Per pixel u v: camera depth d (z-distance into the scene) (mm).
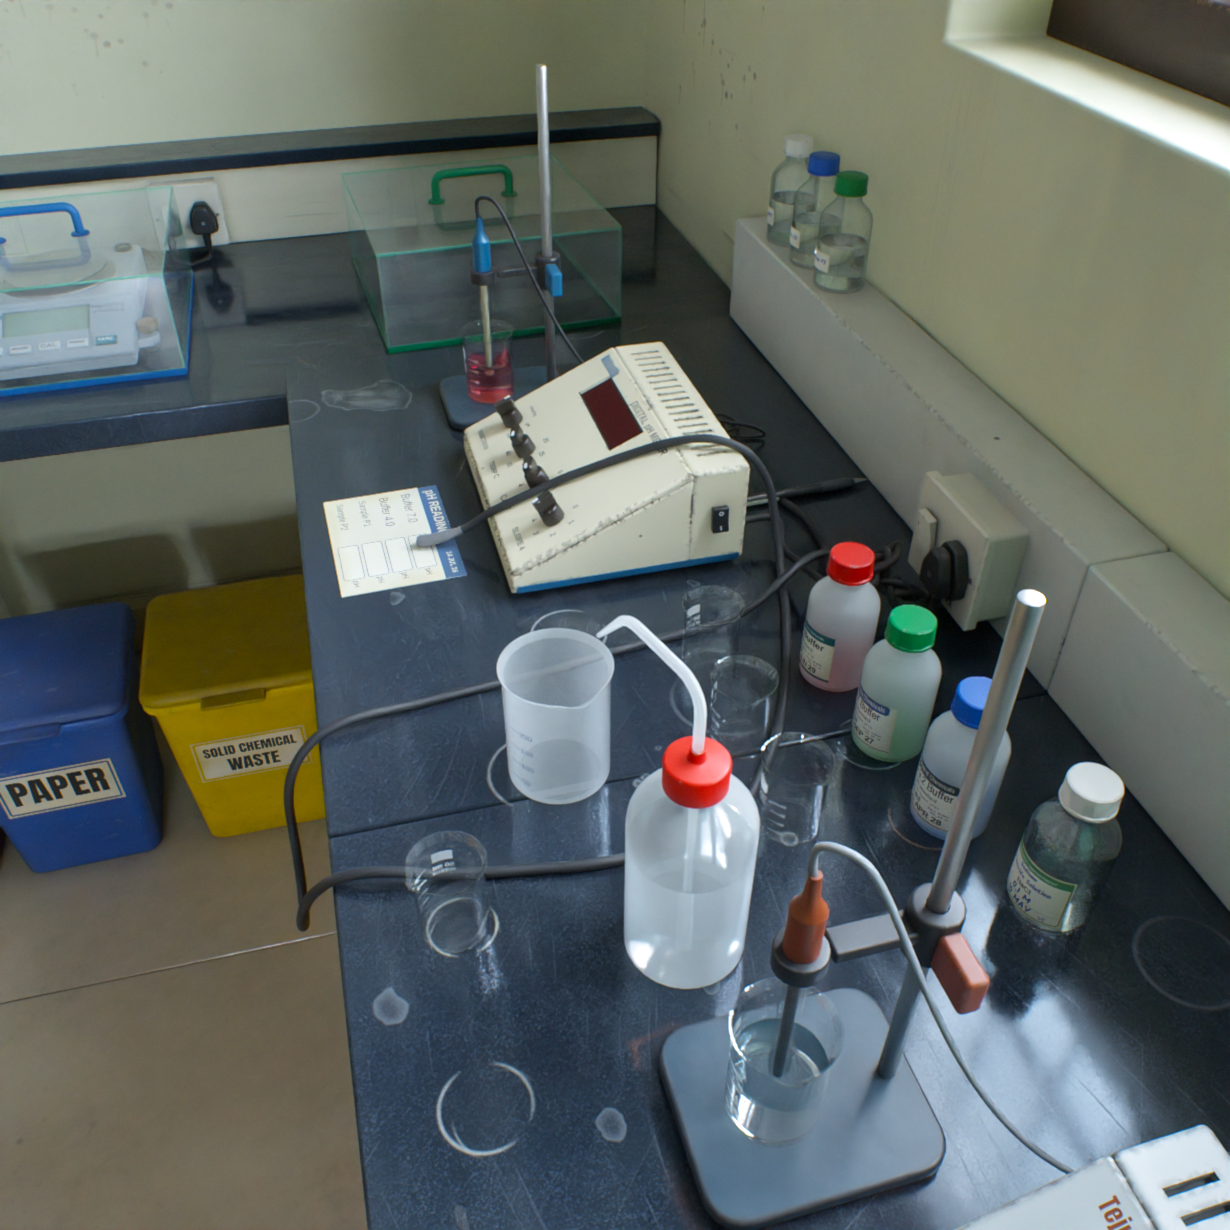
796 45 1219
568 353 1278
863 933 495
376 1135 571
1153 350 766
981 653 871
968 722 673
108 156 1566
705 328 1332
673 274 1565
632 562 925
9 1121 1423
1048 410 893
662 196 1766
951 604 876
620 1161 562
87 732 1574
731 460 902
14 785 1599
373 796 753
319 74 1624
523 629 891
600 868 703
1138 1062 604
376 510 1022
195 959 1617
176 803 1850
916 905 497
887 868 708
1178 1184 457
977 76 909
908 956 460
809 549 979
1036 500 823
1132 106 787
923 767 711
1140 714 733
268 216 1644
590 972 648
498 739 795
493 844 721
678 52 1585
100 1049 1505
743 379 1230
